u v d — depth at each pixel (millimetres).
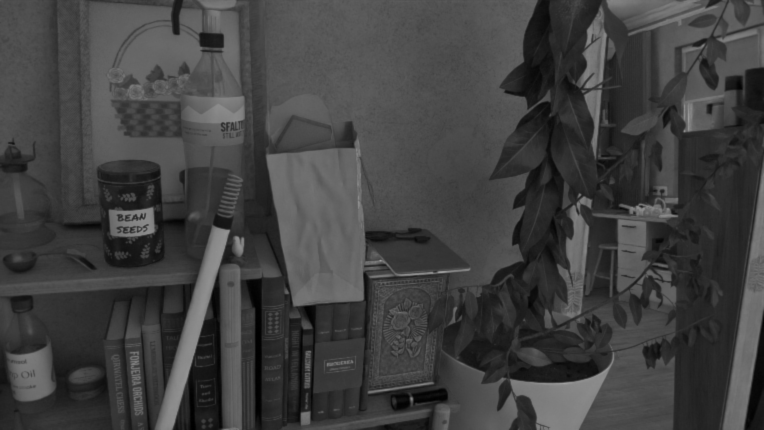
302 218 850
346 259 876
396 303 1000
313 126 857
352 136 1022
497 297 1028
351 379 959
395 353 1034
